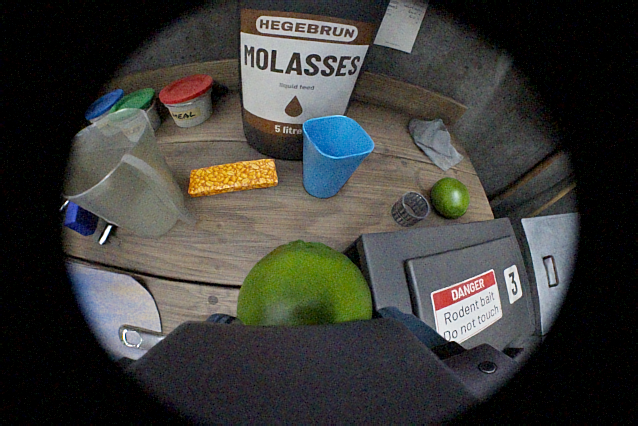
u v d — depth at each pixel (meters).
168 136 0.281
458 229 0.193
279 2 0.093
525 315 0.150
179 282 0.196
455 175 0.358
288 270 0.075
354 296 0.074
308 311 0.065
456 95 0.373
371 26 0.126
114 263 0.180
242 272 0.216
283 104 0.198
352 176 0.302
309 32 0.120
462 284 0.155
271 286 0.070
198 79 0.262
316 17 0.106
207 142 0.287
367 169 0.314
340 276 0.076
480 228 0.202
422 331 0.057
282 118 0.217
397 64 0.324
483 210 0.333
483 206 0.339
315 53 0.141
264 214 0.252
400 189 0.308
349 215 0.272
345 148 0.244
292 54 0.141
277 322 0.064
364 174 0.308
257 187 0.259
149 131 0.266
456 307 0.144
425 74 0.336
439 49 0.269
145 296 0.172
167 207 0.230
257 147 0.280
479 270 0.166
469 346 0.129
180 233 0.220
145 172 0.244
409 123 0.389
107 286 0.151
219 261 0.216
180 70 0.280
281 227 0.248
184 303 0.186
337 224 0.263
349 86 0.199
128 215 0.212
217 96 0.345
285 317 0.064
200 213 0.236
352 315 0.070
